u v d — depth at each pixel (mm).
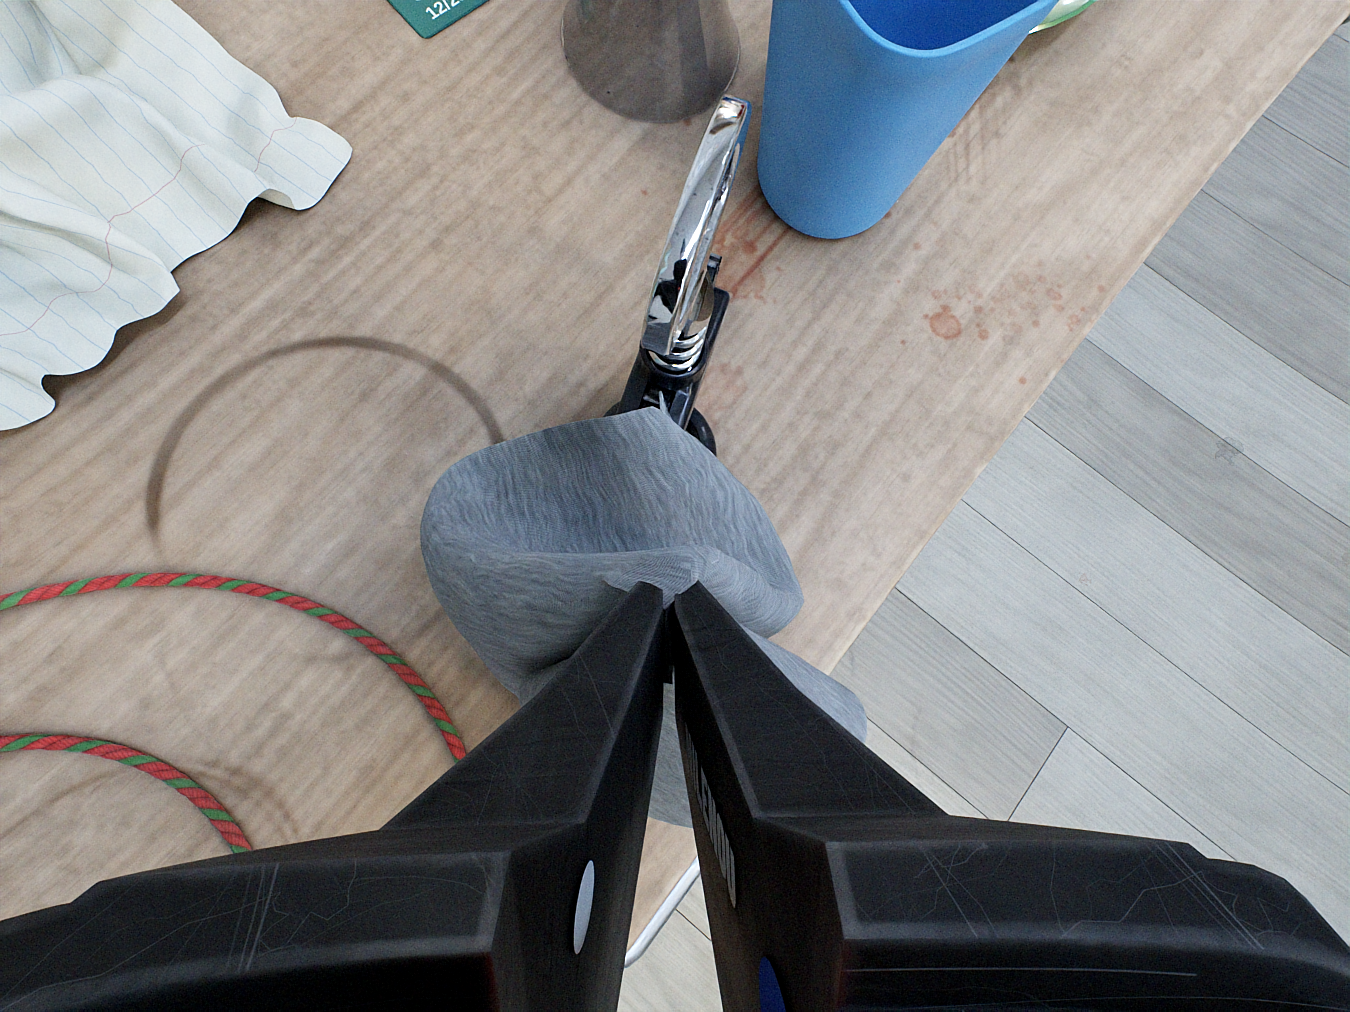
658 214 296
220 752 240
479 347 277
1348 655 1224
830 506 278
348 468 263
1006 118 323
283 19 296
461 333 277
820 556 274
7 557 247
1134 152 325
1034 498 1226
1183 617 1209
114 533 251
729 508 202
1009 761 1132
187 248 271
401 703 248
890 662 1144
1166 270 1342
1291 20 345
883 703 1130
